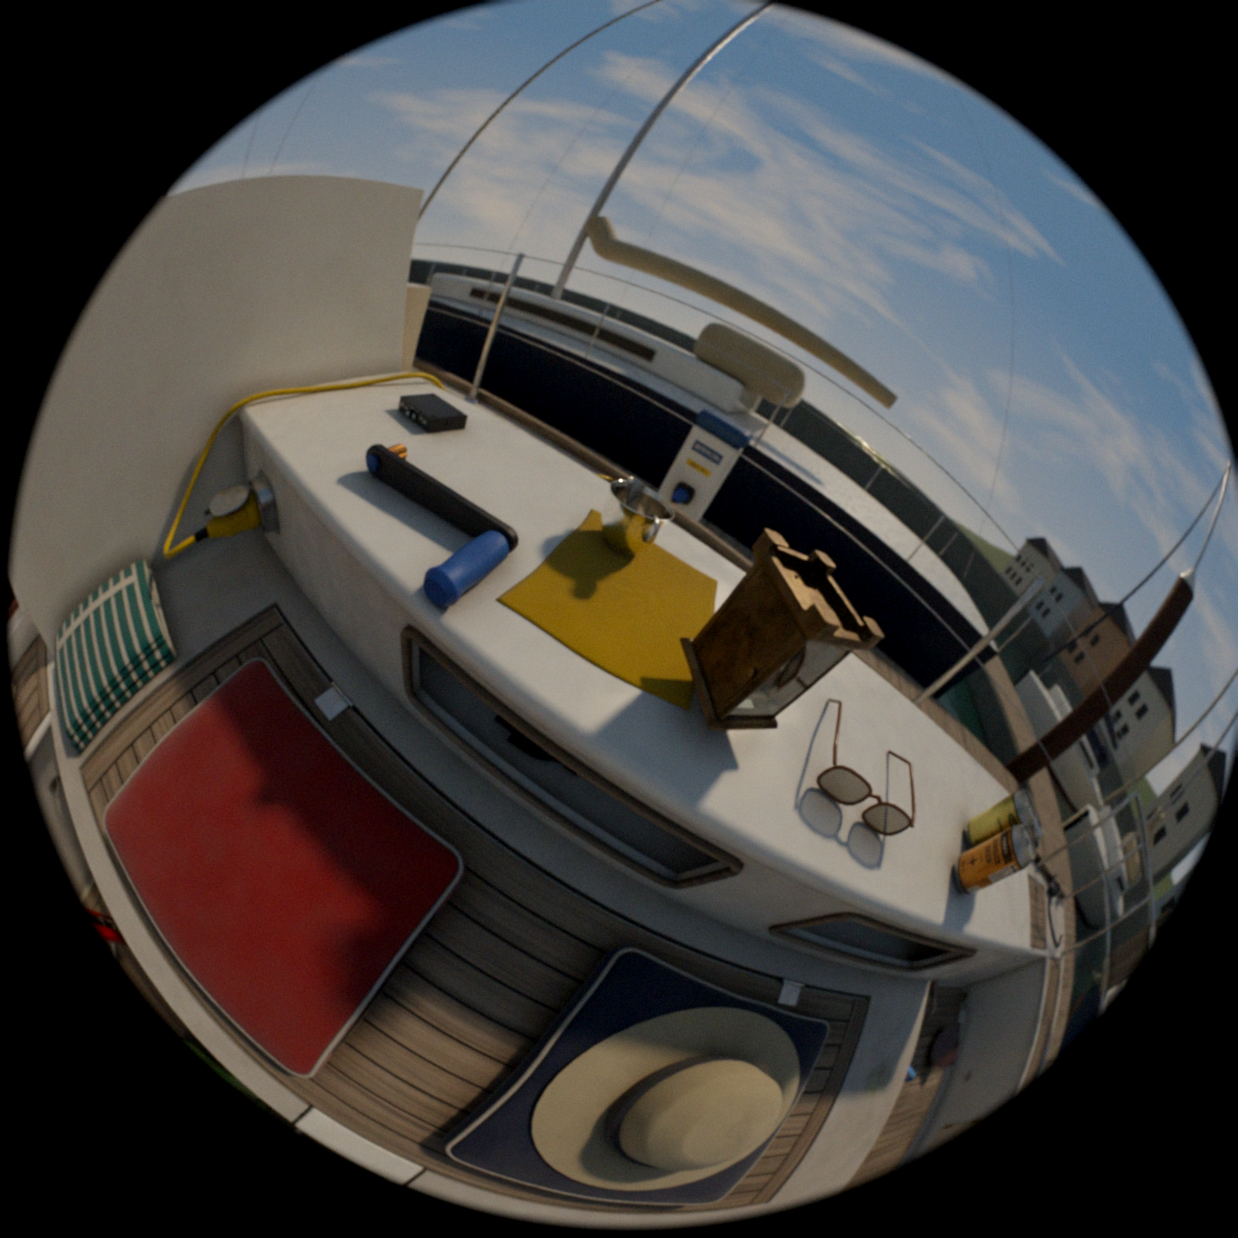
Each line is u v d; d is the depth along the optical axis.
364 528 0.318
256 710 0.297
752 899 0.335
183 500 0.315
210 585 0.381
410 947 0.238
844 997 0.330
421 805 0.381
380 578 0.302
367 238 0.339
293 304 0.323
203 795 0.193
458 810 0.428
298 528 0.388
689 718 0.330
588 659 0.330
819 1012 0.307
